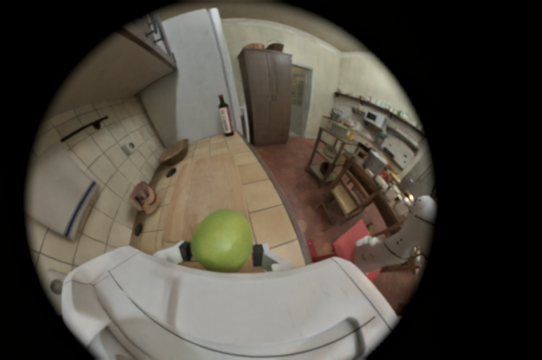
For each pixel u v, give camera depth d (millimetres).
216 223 82
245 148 448
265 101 1228
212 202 271
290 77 720
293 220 221
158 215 313
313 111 1485
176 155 439
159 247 241
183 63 179
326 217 956
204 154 487
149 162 476
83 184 84
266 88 997
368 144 601
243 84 1110
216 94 403
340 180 563
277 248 195
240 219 92
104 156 172
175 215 270
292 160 1676
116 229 219
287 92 1004
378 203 272
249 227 94
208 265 70
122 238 236
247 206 270
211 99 428
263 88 1002
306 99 1317
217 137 612
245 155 411
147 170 457
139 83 145
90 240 101
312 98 1165
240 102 1507
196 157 487
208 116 528
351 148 1097
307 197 1186
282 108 1317
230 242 73
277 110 1368
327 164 1185
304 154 1752
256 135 1872
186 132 591
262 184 303
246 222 95
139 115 323
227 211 96
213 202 270
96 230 133
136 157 364
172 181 409
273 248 197
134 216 329
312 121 1754
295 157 1721
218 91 387
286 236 205
